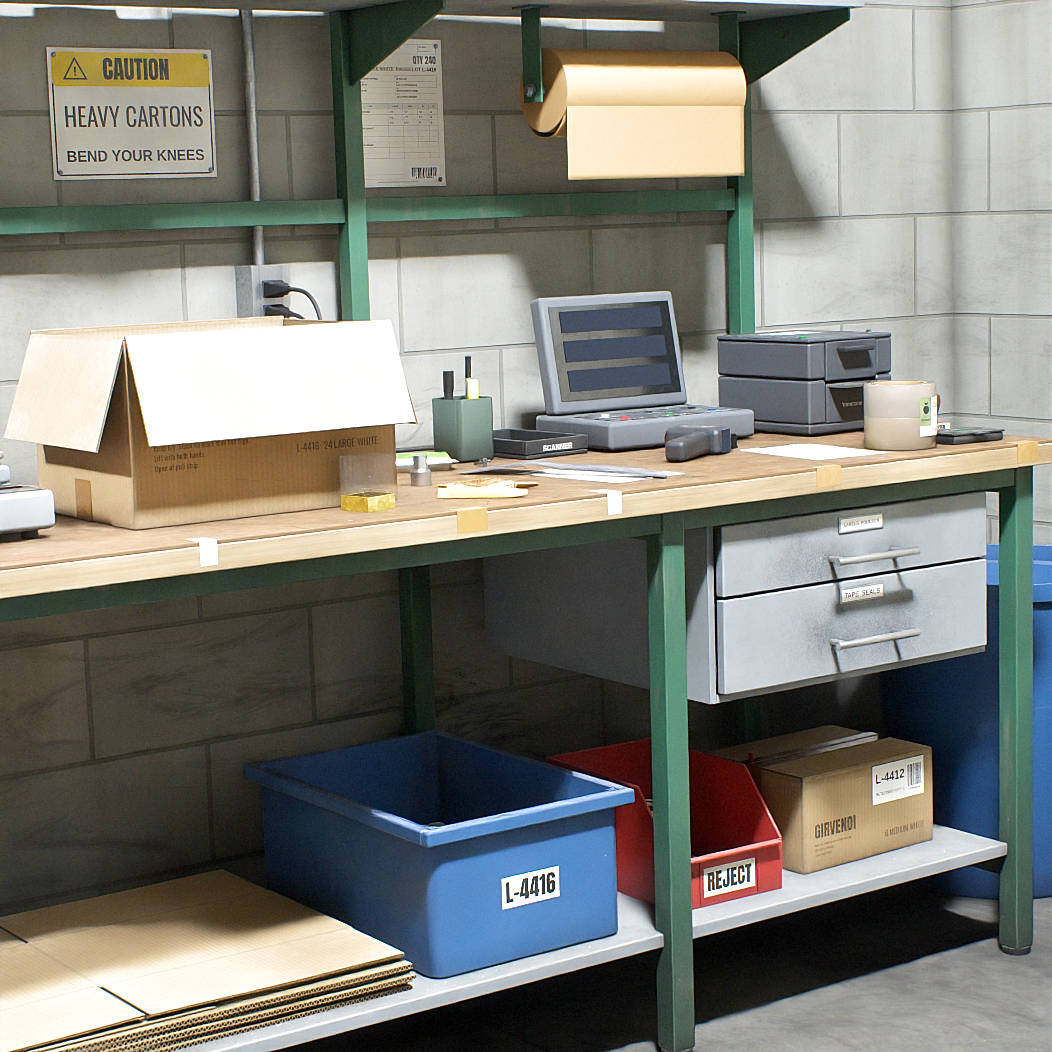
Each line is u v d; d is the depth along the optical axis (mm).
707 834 3727
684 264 4236
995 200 4527
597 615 3593
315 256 3782
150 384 2902
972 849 3762
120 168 3564
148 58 3573
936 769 4116
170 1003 2979
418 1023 3576
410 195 3878
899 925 3984
